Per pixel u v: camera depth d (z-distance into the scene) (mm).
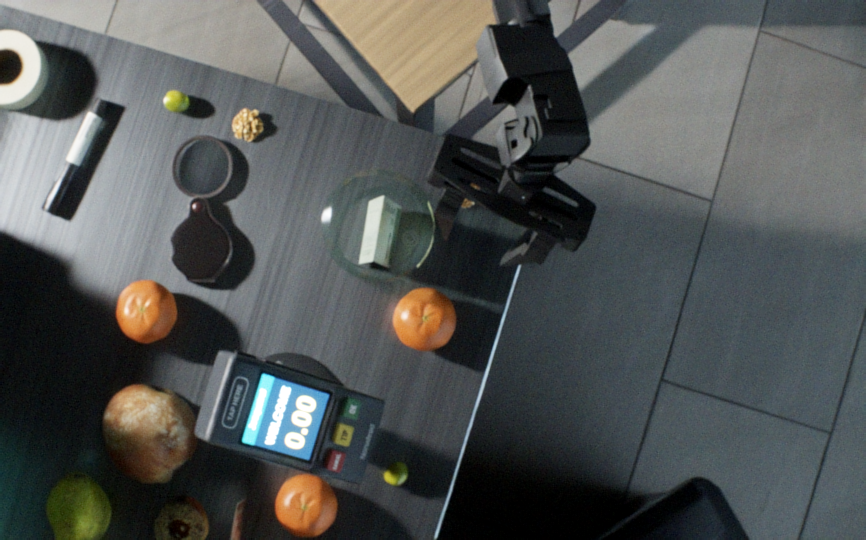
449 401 1643
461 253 1653
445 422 1642
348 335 1647
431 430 1641
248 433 1391
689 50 2596
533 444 2552
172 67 1665
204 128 1661
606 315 2566
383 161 1659
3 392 1641
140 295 1599
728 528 2104
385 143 1661
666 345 2564
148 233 1653
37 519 1633
